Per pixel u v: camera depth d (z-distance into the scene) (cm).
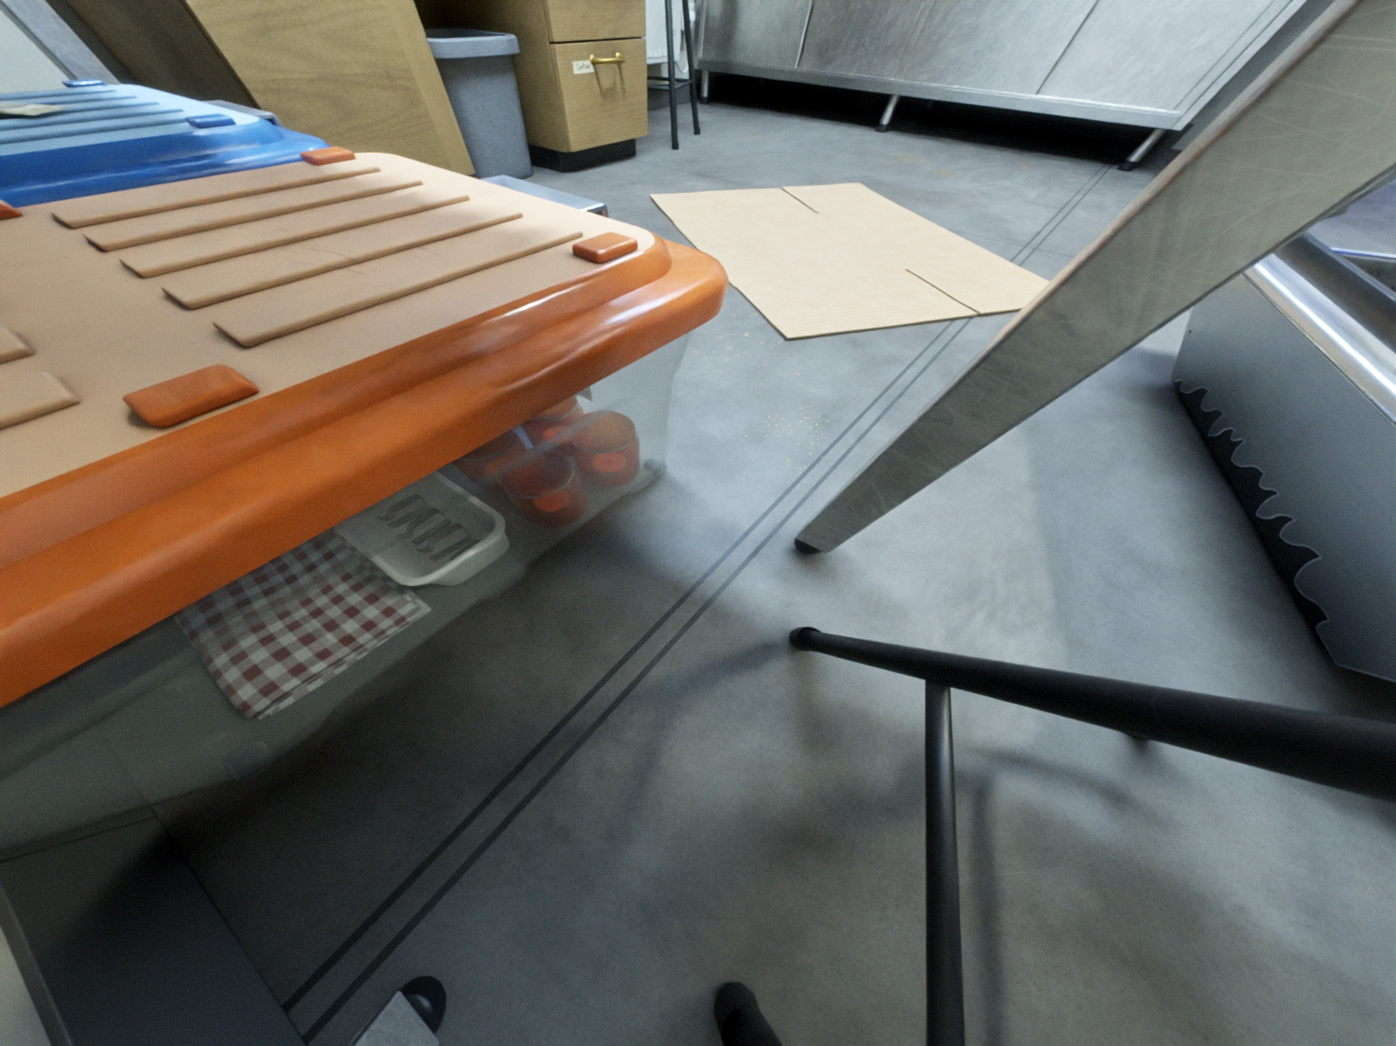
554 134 114.7
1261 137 10.0
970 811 30.6
